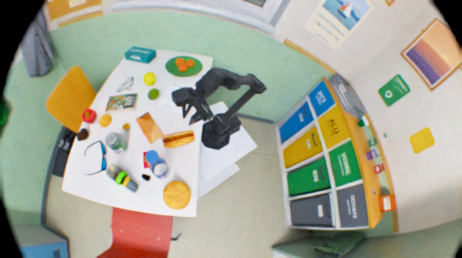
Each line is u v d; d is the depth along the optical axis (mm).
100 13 352
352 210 713
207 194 1238
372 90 863
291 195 1461
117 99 526
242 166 1486
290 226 1317
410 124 529
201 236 1055
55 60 375
